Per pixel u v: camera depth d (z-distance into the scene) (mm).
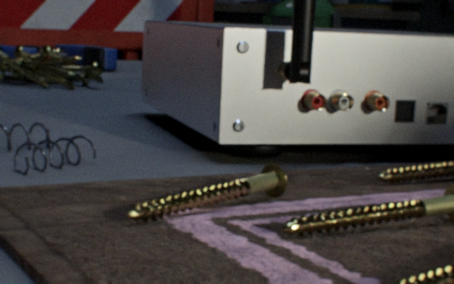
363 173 367
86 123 513
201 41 419
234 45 385
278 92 395
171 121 541
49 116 537
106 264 219
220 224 266
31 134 459
